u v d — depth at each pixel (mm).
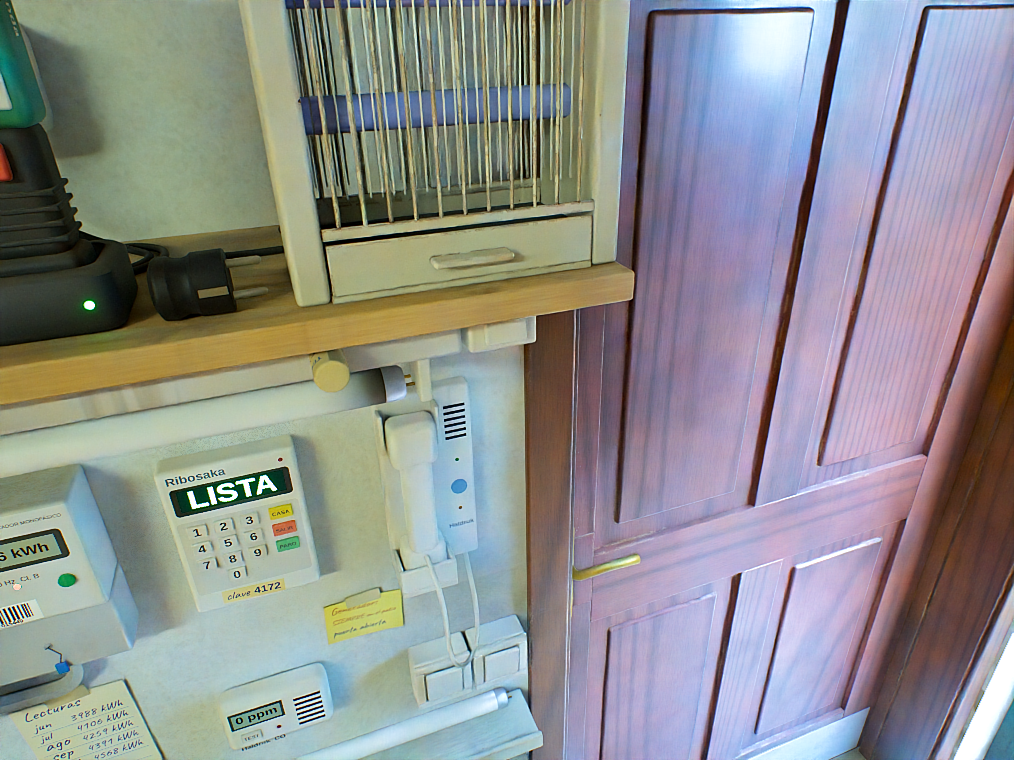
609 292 428
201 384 394
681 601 1279
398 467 643
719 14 791
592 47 386
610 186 418
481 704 896
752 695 1533
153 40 477
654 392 1012
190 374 389
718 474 1147
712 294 971
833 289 1048
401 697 866
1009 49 972
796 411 1142
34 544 540
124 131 495
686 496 1141
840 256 1023
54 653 602
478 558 808
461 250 400
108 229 518
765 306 1029
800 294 1027
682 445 1084
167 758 769
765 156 900
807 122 911
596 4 373
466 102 387
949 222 1083
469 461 713
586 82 400
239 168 533
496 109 407
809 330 1068
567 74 421
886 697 1708
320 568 730
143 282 432
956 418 1323
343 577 747
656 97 807
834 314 1073
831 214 980
